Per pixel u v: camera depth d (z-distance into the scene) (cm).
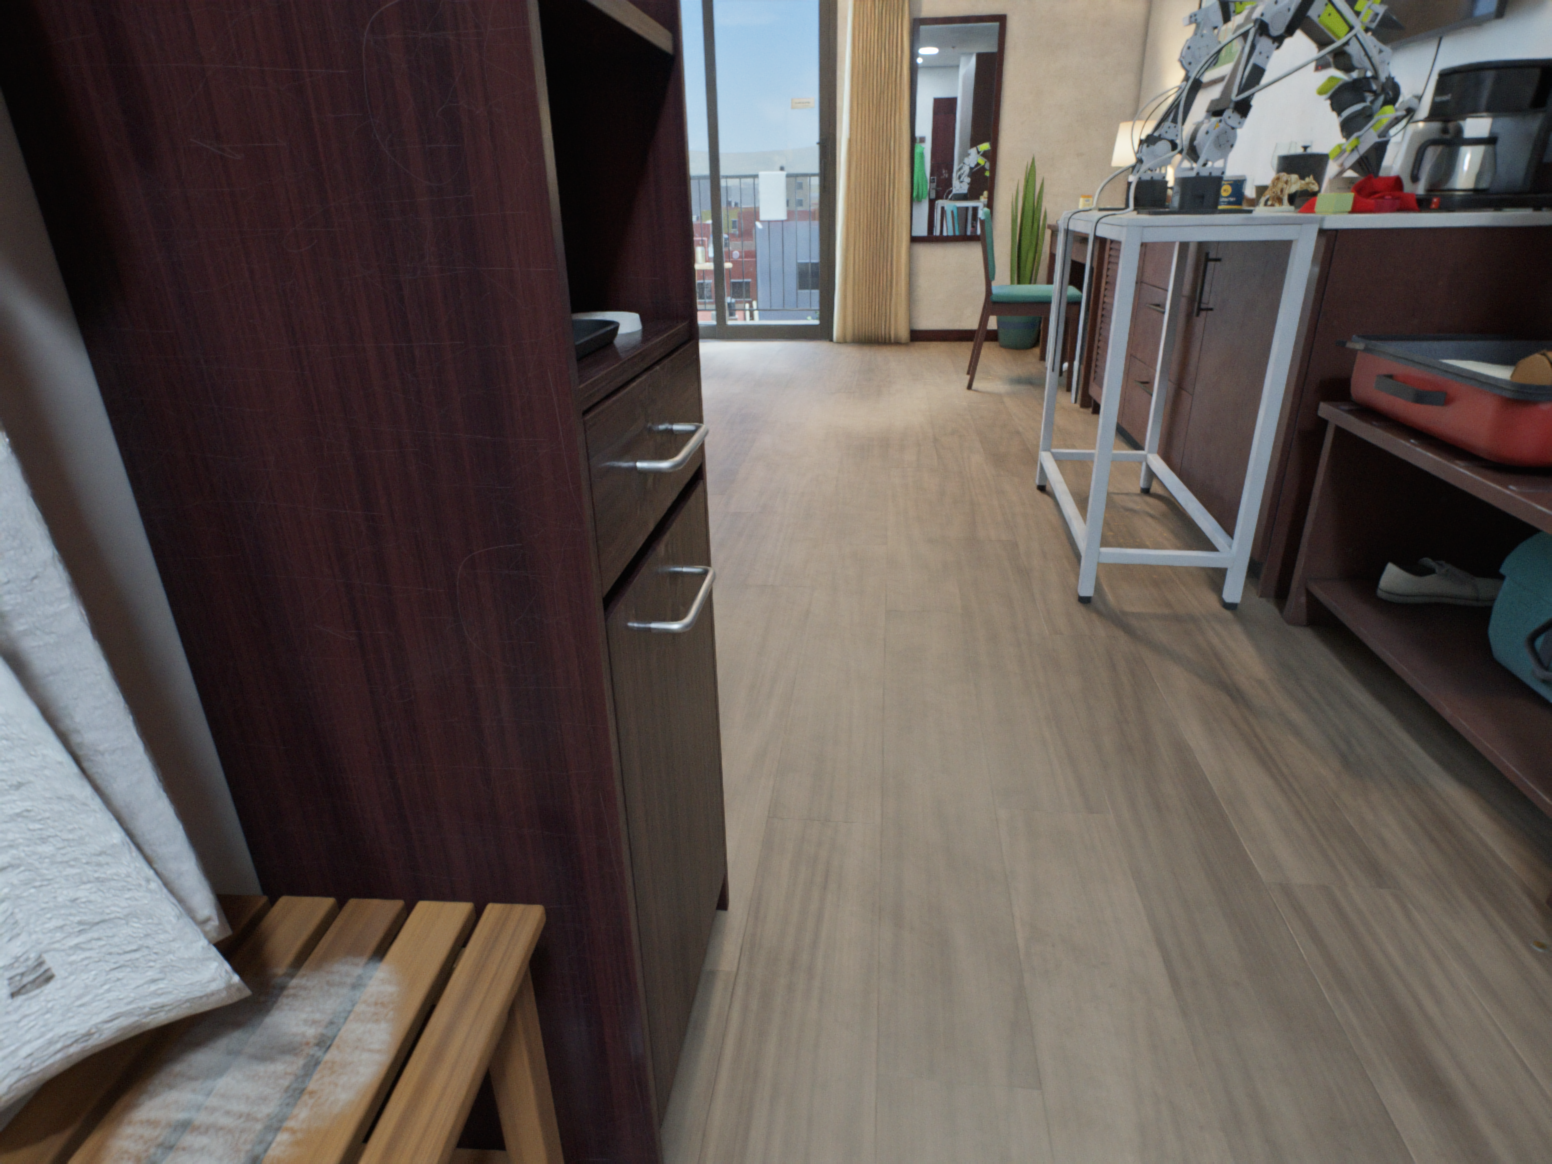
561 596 61.6
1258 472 192.8
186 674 67.9
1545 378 134.7
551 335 54.3
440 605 63.0
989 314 428.5
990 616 205.7
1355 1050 100.5
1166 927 117.8
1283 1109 94.2
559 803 68.9
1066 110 533.3
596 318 83.0
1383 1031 102.7
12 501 39.2
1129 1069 98.8
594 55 78.9
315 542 62.2
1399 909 119.9
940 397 430.3
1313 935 116.0
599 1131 84.3
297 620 65.0
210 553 63.6
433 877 73.7
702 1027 104.9
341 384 57.2
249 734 69.9
